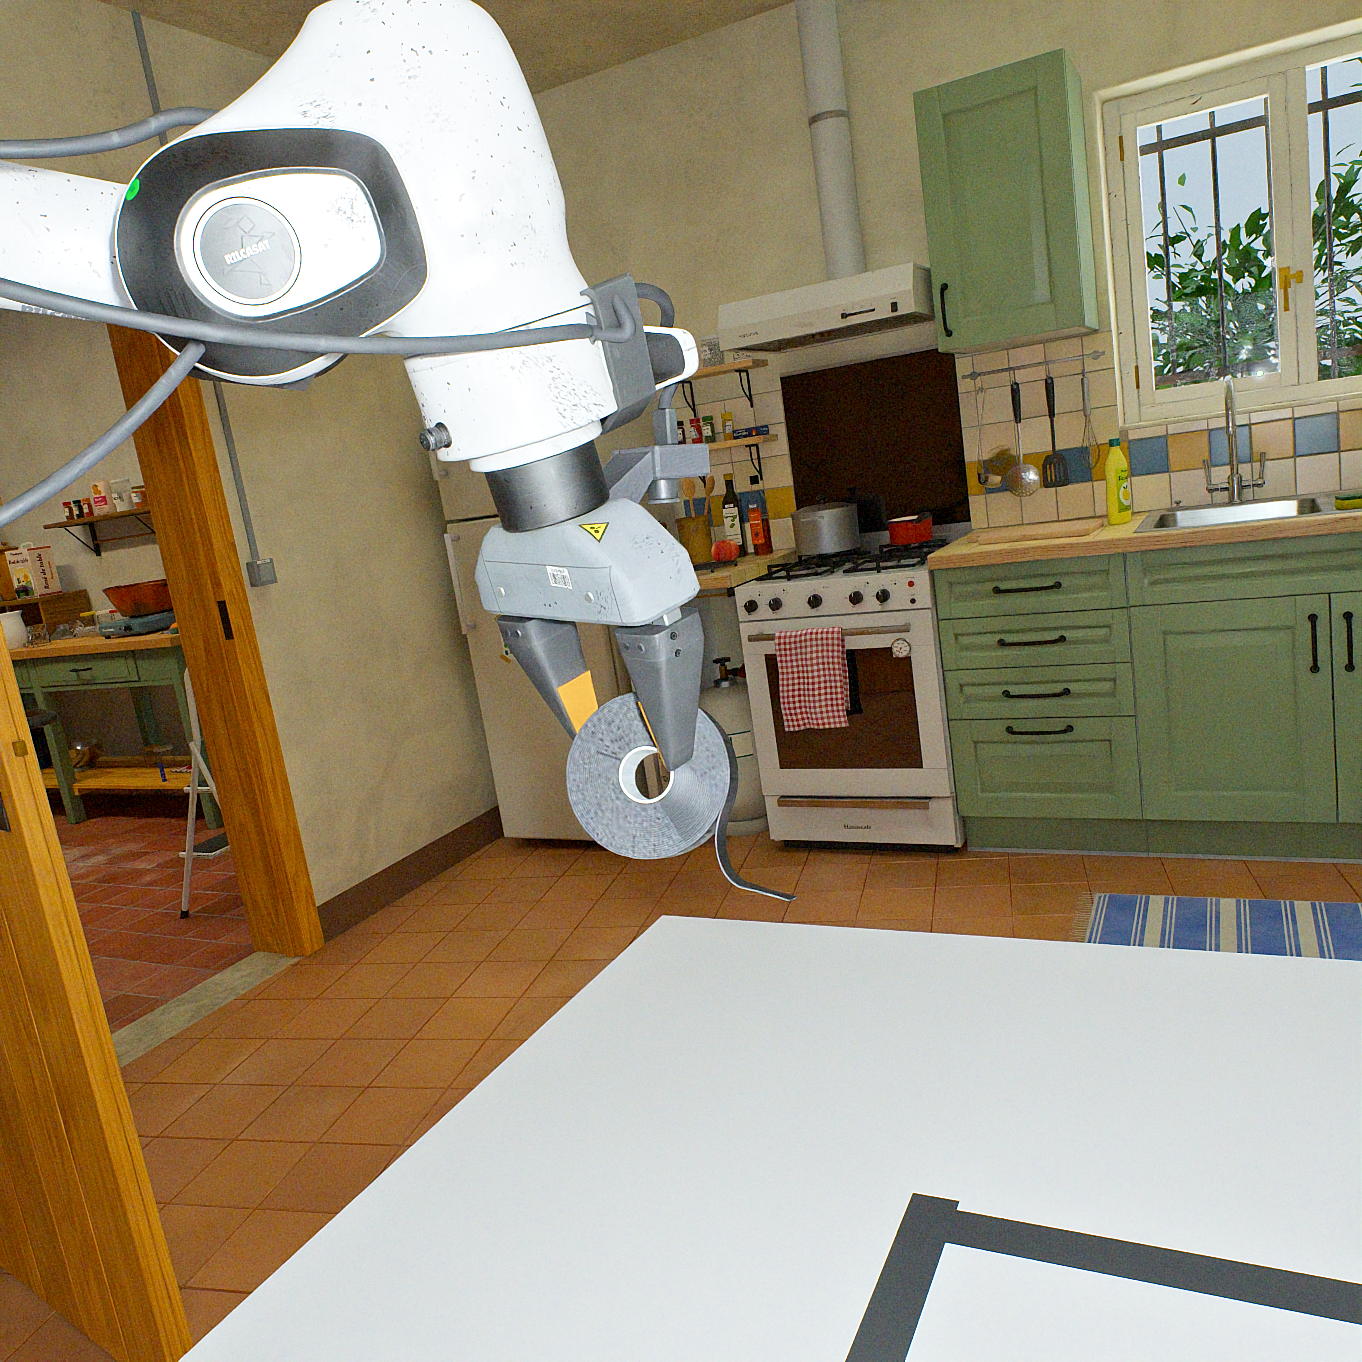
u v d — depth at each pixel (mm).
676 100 3669
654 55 3668
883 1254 694
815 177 3522
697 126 3657
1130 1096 814
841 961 1093
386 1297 722
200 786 3560
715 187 3678
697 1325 659
